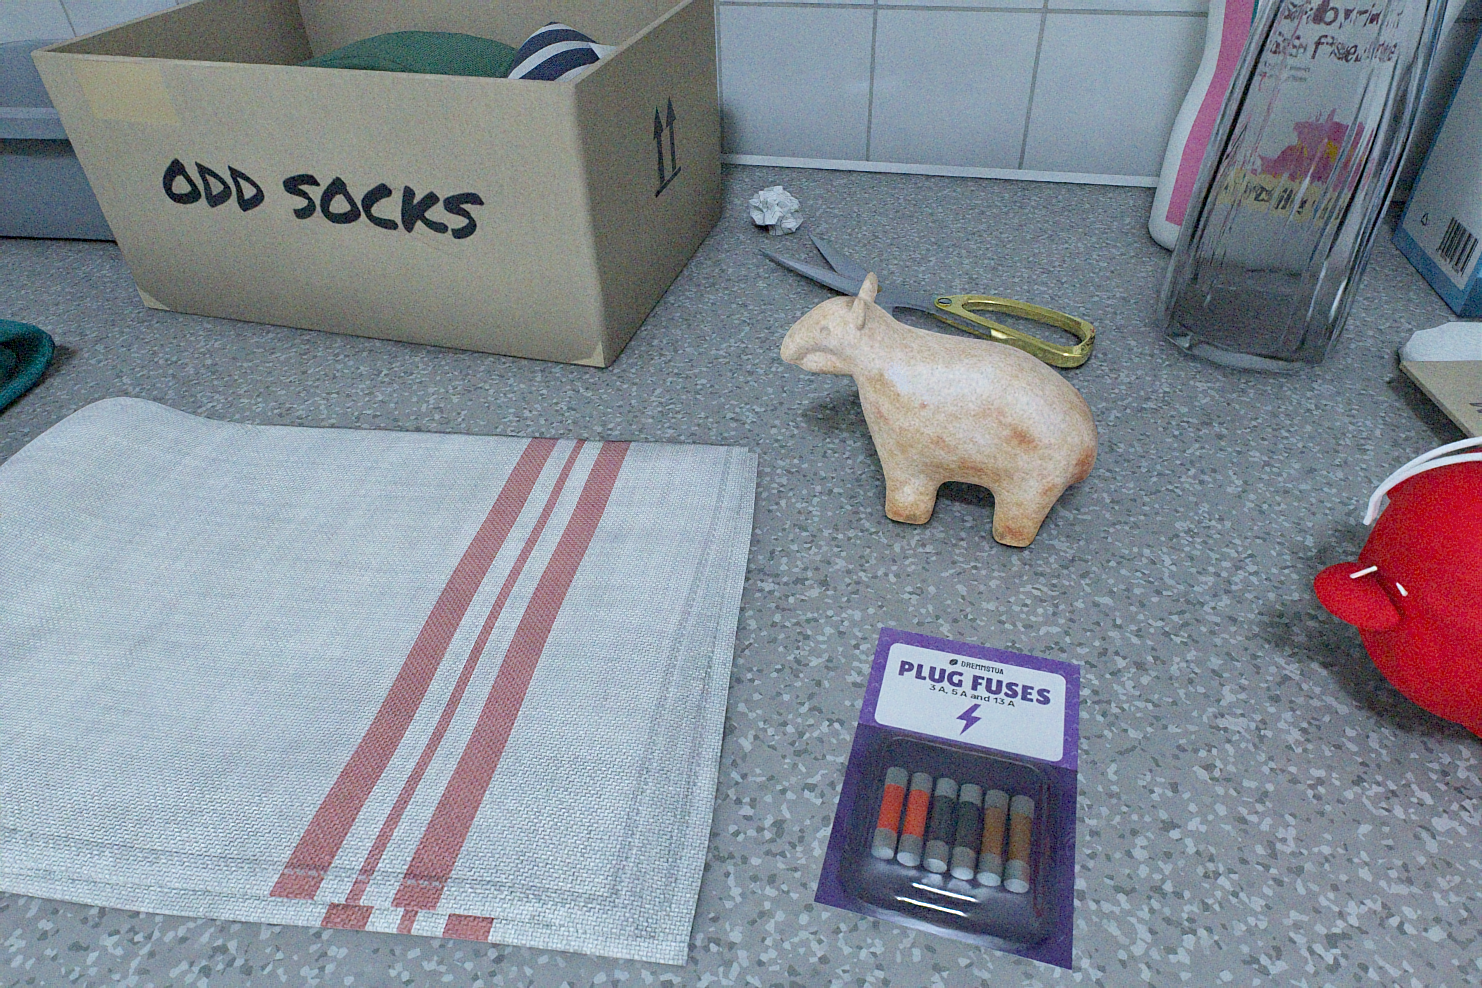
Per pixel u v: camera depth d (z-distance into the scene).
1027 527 0.340
